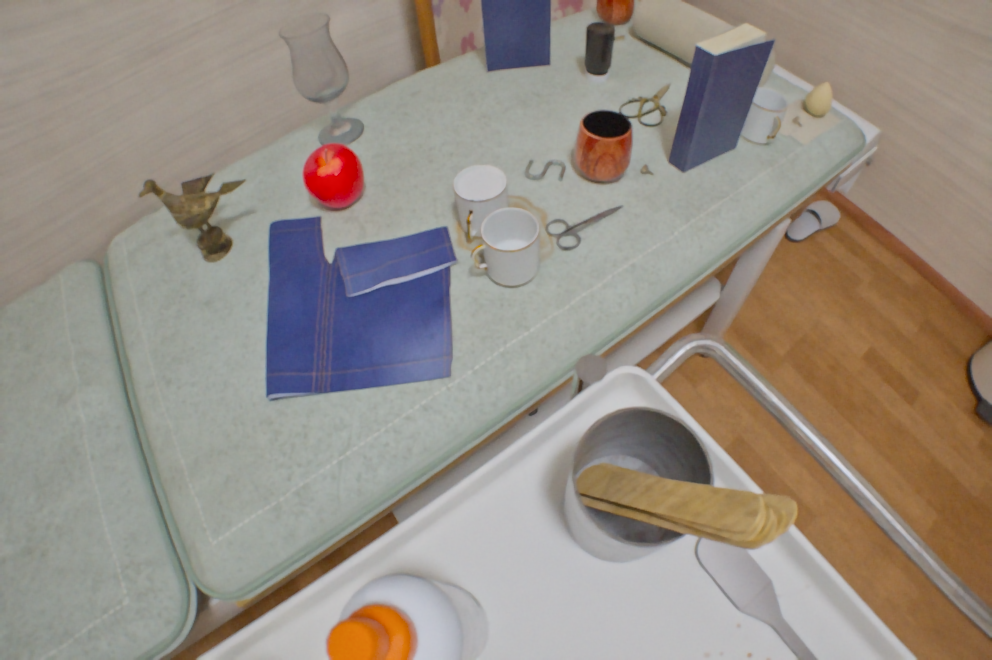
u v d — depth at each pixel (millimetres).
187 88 922
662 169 643
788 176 648
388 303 540
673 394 1206
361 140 697
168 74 874
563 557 294
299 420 474
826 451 283
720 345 324
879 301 1329
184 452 459
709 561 282
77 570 392
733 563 281
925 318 1293
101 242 1011
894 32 1066
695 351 331
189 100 944
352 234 600
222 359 514
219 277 574
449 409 484
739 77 538
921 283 1360
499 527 305
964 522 987
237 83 993
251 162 688
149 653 377
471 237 565
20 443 465
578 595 282
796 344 1265
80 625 367
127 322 555
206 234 558
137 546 414
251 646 261
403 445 468
